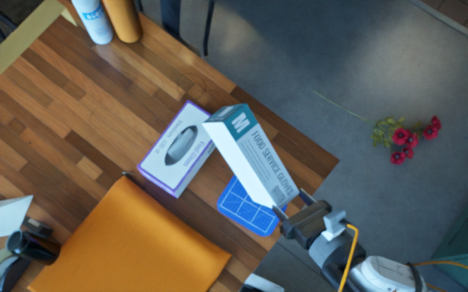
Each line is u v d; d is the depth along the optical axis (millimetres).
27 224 974
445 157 1876
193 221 1041
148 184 1063
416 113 1922
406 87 1950
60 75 1128
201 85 1123
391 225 1809
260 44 2000
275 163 803
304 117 1919
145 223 1029
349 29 2016
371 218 1816
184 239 997
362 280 669
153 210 1013
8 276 955
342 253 701
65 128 1095
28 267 1017
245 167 810
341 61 1980
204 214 1045
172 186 989
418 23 2021
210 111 1107
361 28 2017
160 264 1016
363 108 1928
